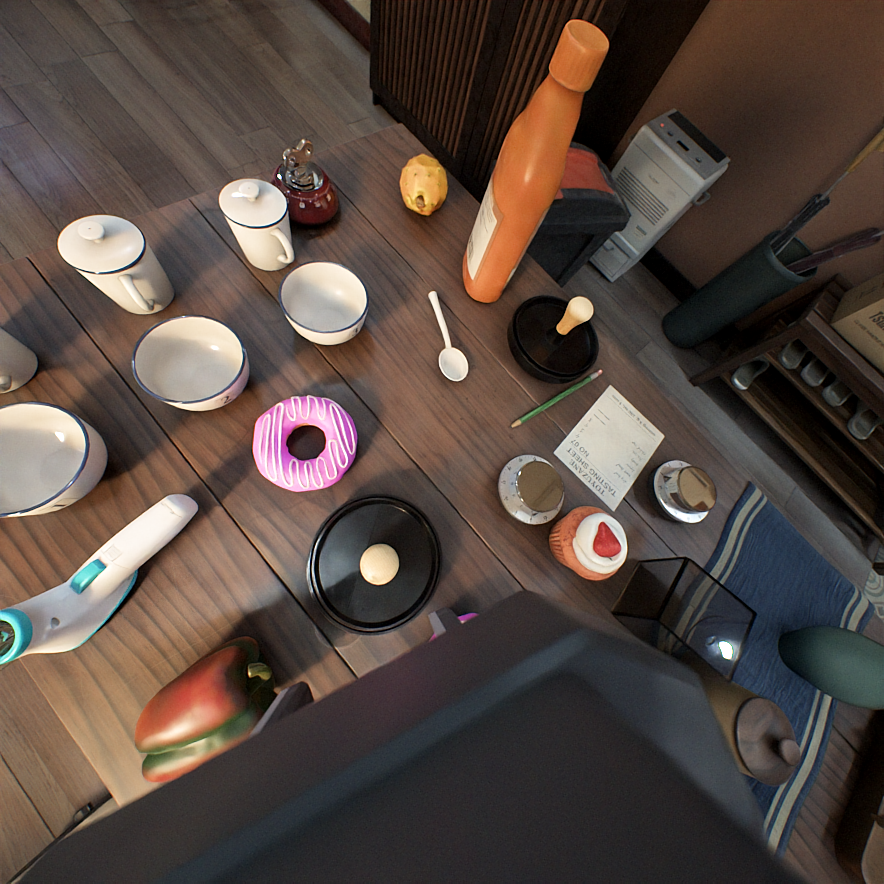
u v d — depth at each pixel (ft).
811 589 1.487
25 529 0.975
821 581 1.508
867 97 3.287
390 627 1.013
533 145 1.002
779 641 1.373
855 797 1.245
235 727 0.786
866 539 4.871
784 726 1.004
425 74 4.370
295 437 1.212
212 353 1.191
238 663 0.828
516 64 3.593
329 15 5.775
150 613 0.979
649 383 1.643
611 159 5.077
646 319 5.238
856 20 3.101
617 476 1.447
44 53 4.336
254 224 1.171
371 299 1.448
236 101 4.778
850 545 4.775
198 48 4.919
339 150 1.660
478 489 1.300
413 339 1.434
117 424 1.104
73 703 0.890
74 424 1.007
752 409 4.661
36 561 0.959
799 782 1.227
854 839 1.165
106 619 0.930
